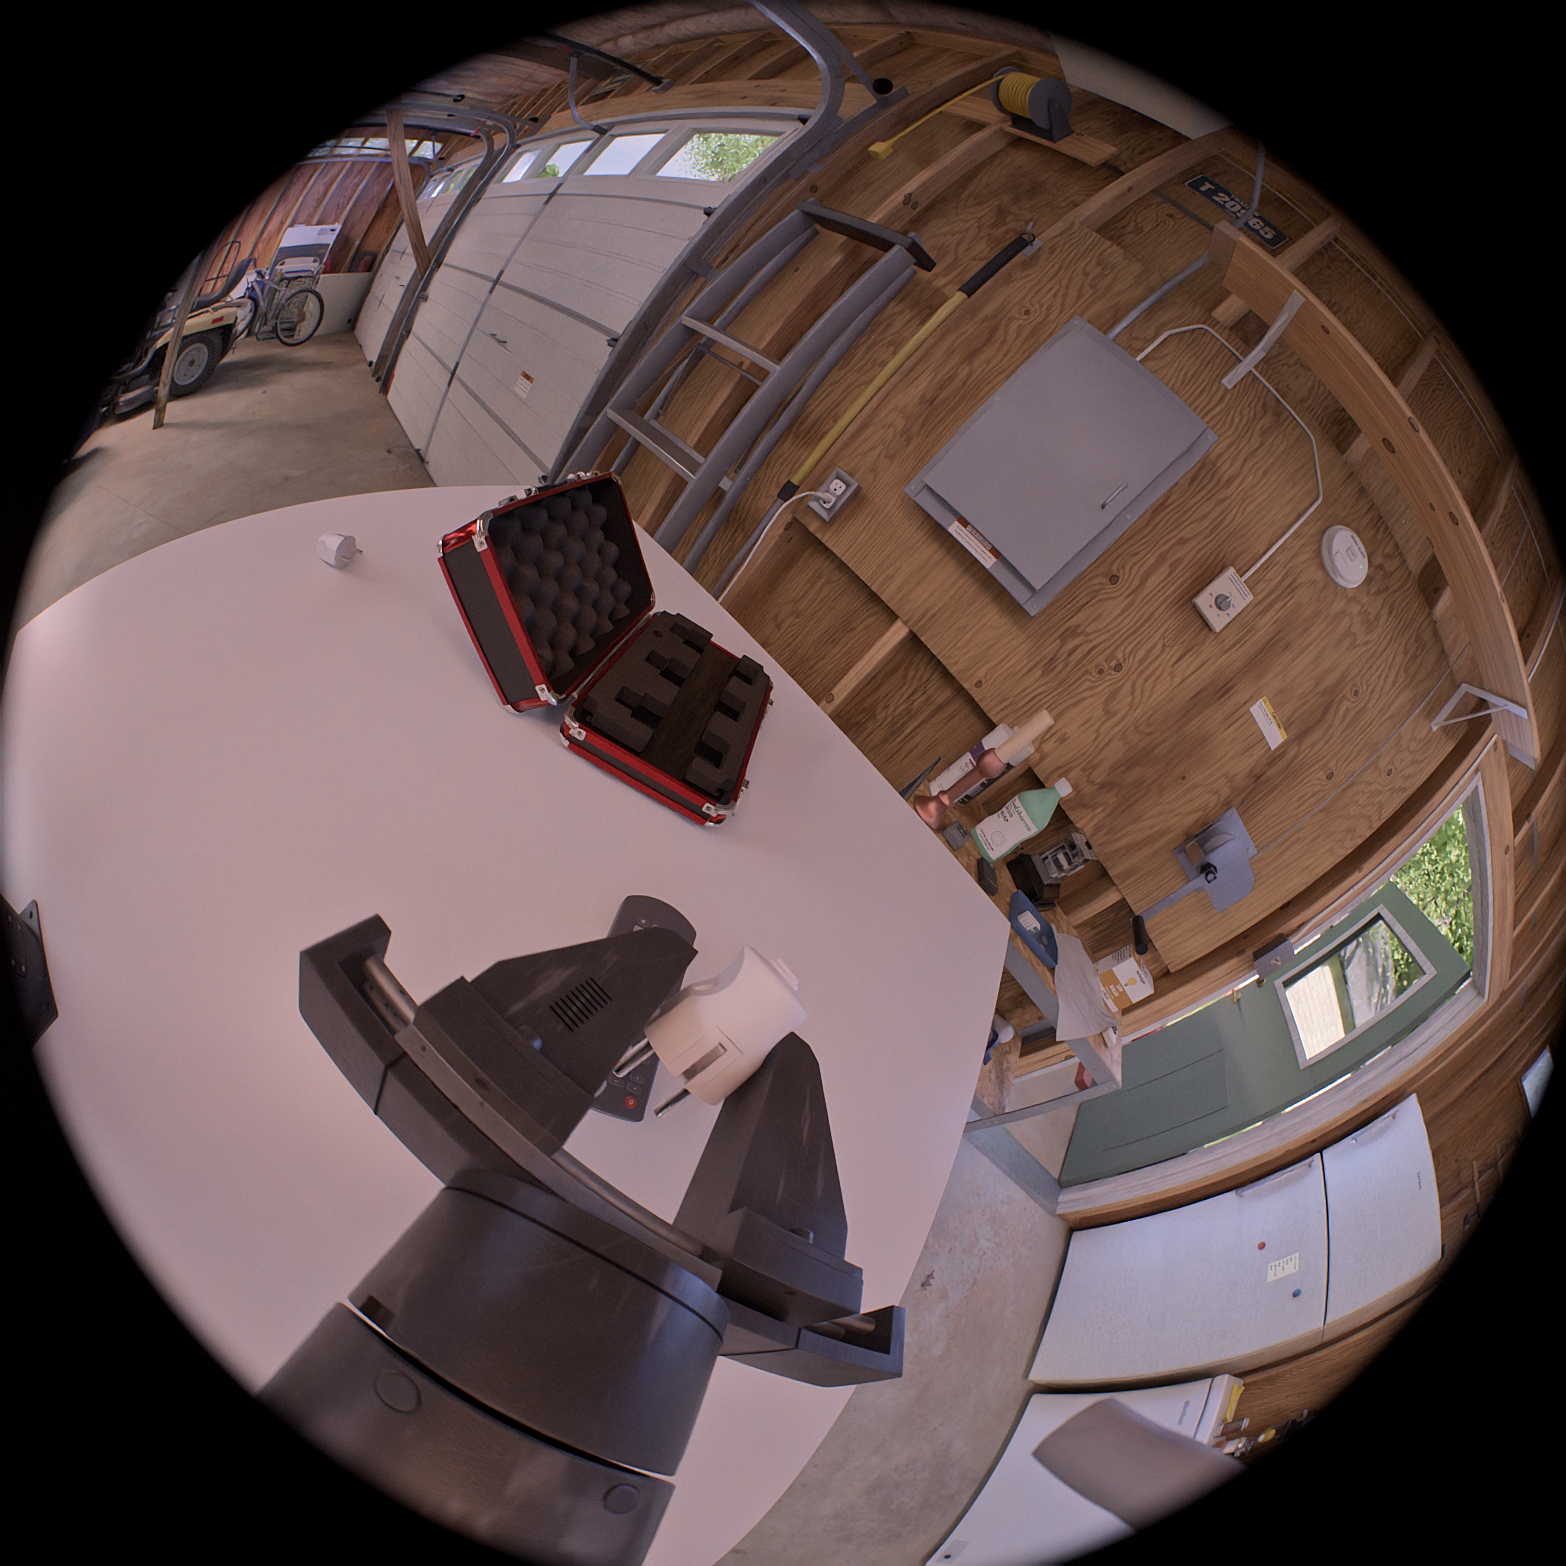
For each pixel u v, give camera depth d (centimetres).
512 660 35.3
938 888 66.0
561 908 33.3
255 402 97.4
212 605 20.3
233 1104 10.4
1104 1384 60.7
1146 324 50.1
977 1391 73.7
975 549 82.9
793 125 44.3
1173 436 53.0
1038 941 90.3
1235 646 69.4
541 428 127.8
